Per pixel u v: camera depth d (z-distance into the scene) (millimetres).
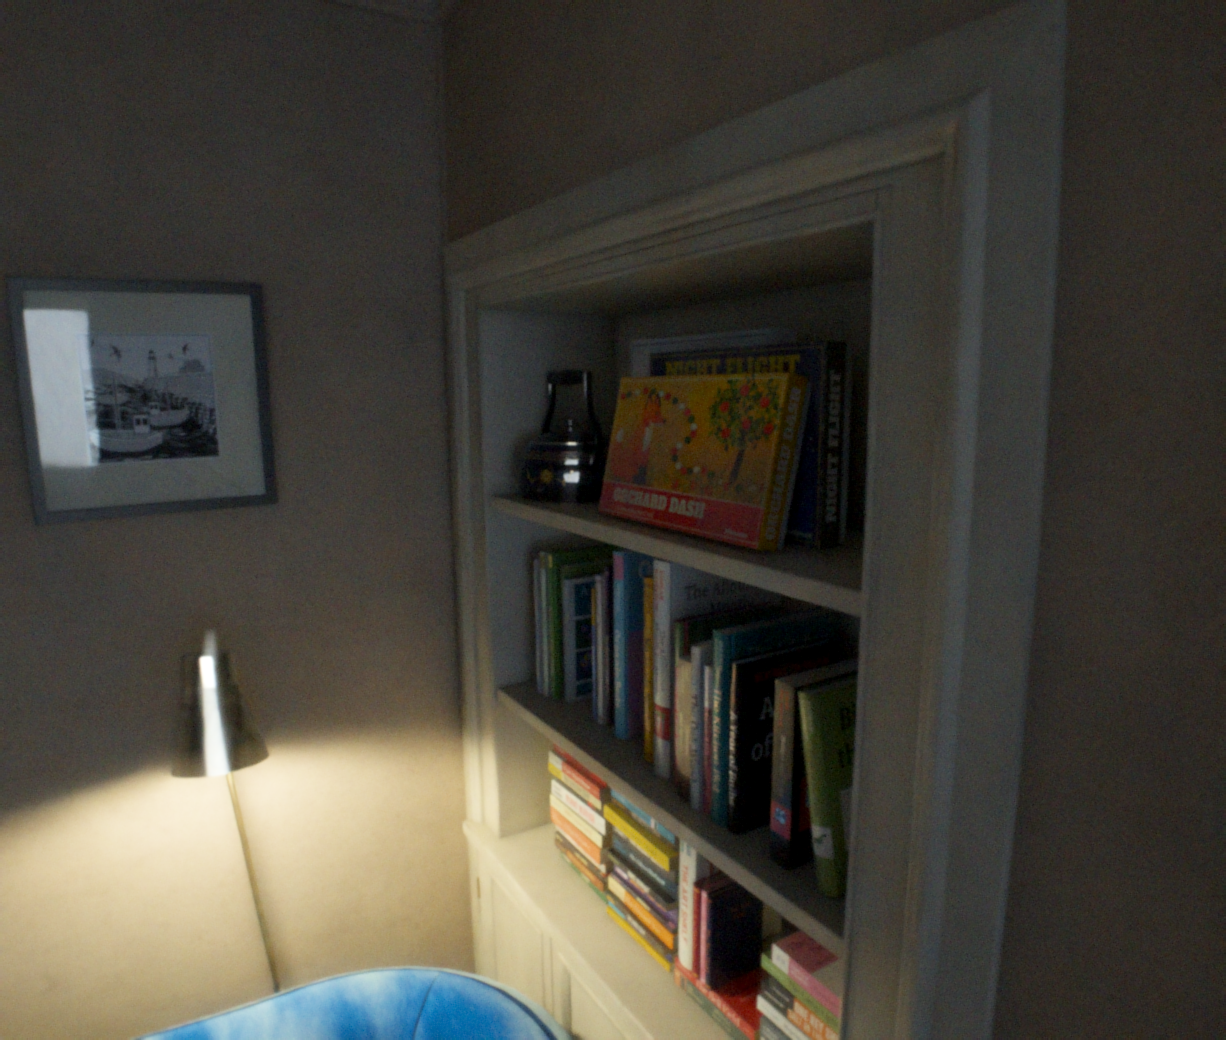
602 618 1478
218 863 1619
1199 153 530
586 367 1717
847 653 1264
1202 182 531
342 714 1721
